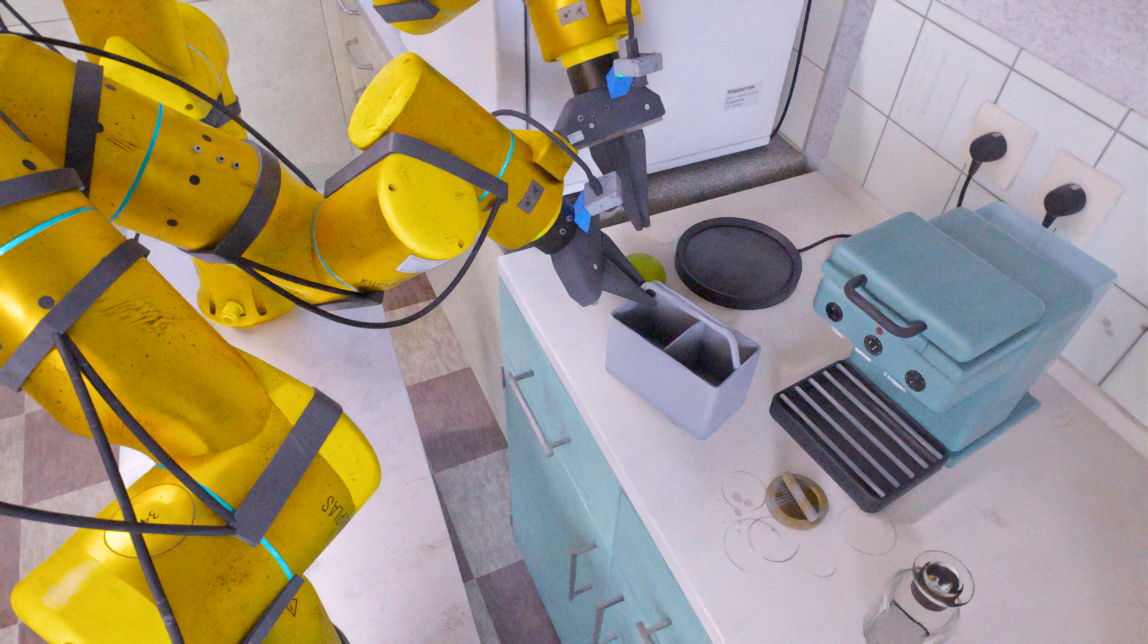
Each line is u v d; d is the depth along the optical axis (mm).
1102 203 863
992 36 933
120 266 457
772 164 1290
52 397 445
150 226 594
